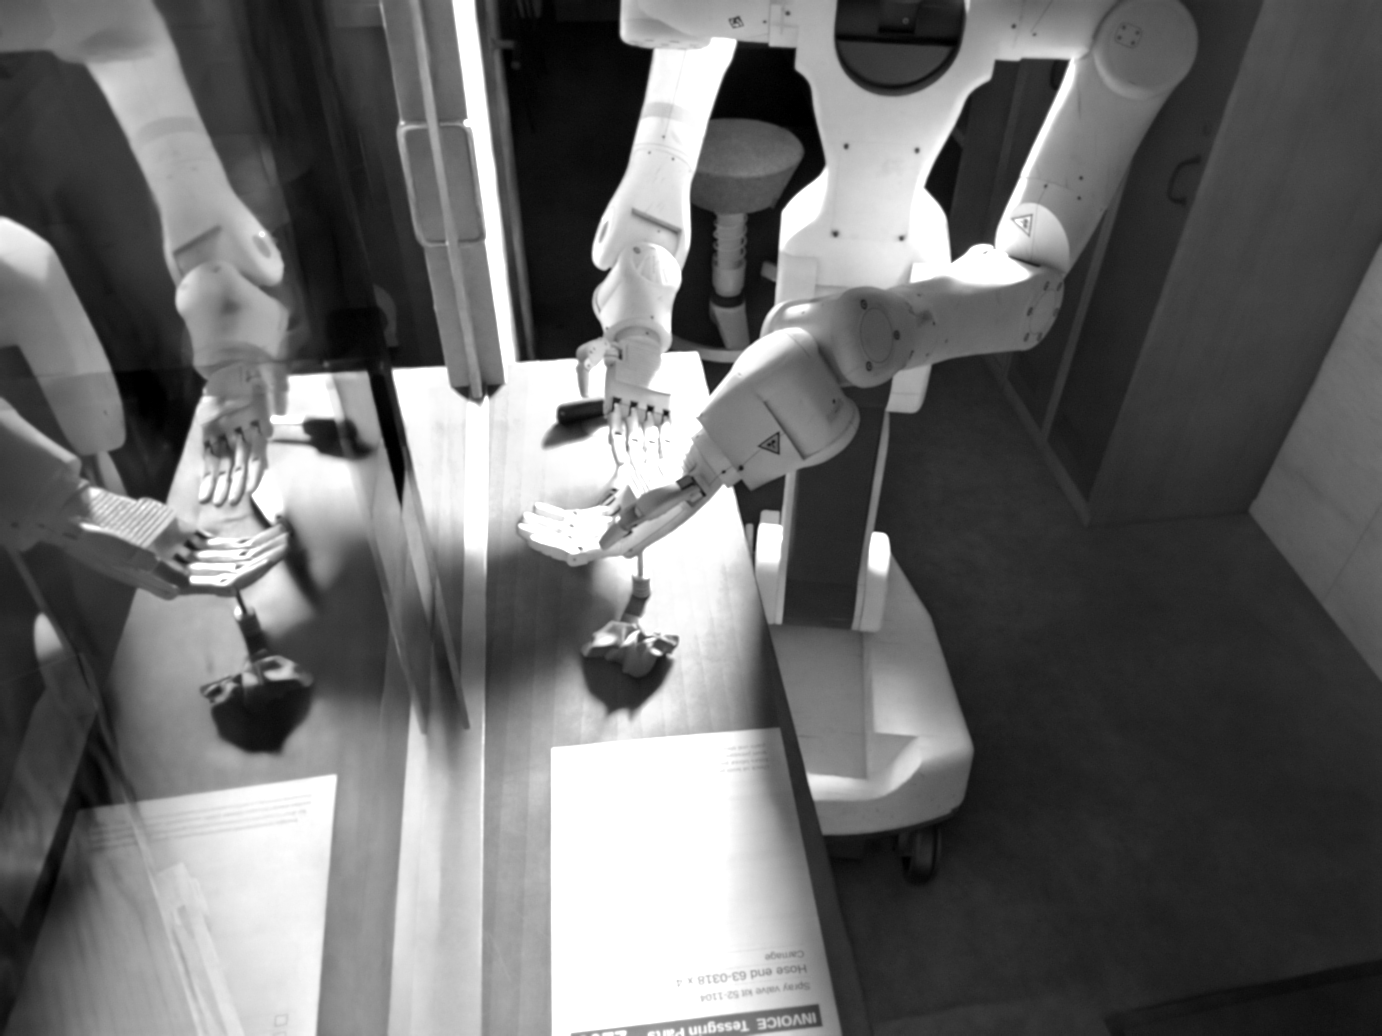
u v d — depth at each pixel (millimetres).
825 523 1504
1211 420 2484
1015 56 1046
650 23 1064
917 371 1309
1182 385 2395
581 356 1143
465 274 1275
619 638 1035
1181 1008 1778
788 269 1227
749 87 4828
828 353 868
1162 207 2206
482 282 1285
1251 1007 1778
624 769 949
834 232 1196
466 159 1182
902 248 1206
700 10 1030
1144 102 1025
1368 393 2293
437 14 1078
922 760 1688
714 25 1042
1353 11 1867
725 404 840
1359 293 2294
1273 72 1918
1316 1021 1767
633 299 1207
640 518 802
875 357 873
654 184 1278
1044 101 2680
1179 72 1002
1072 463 2693
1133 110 1029
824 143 1123
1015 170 2879
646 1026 785
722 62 1325
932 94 1068
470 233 1241
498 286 1415
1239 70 1925
